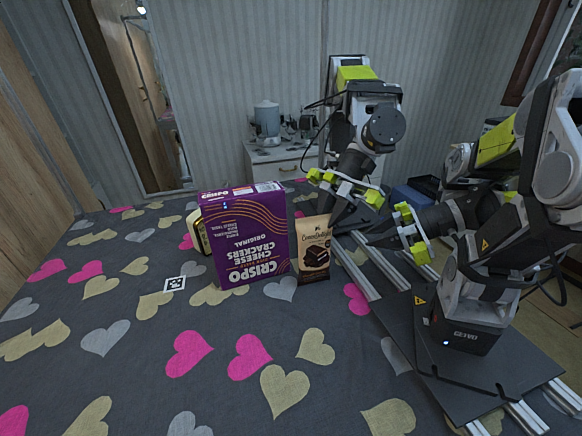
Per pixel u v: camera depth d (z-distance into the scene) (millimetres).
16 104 644
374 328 454
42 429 341
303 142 1612
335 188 463
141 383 387
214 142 1672
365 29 1597
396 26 1644
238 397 367
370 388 371
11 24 1114
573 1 1451
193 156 1678
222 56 1441
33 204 756
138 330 465
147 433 334
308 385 377
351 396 363
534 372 359
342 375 388
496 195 365
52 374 402
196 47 1384
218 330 460
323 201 470
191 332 458
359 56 554
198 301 518
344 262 577
